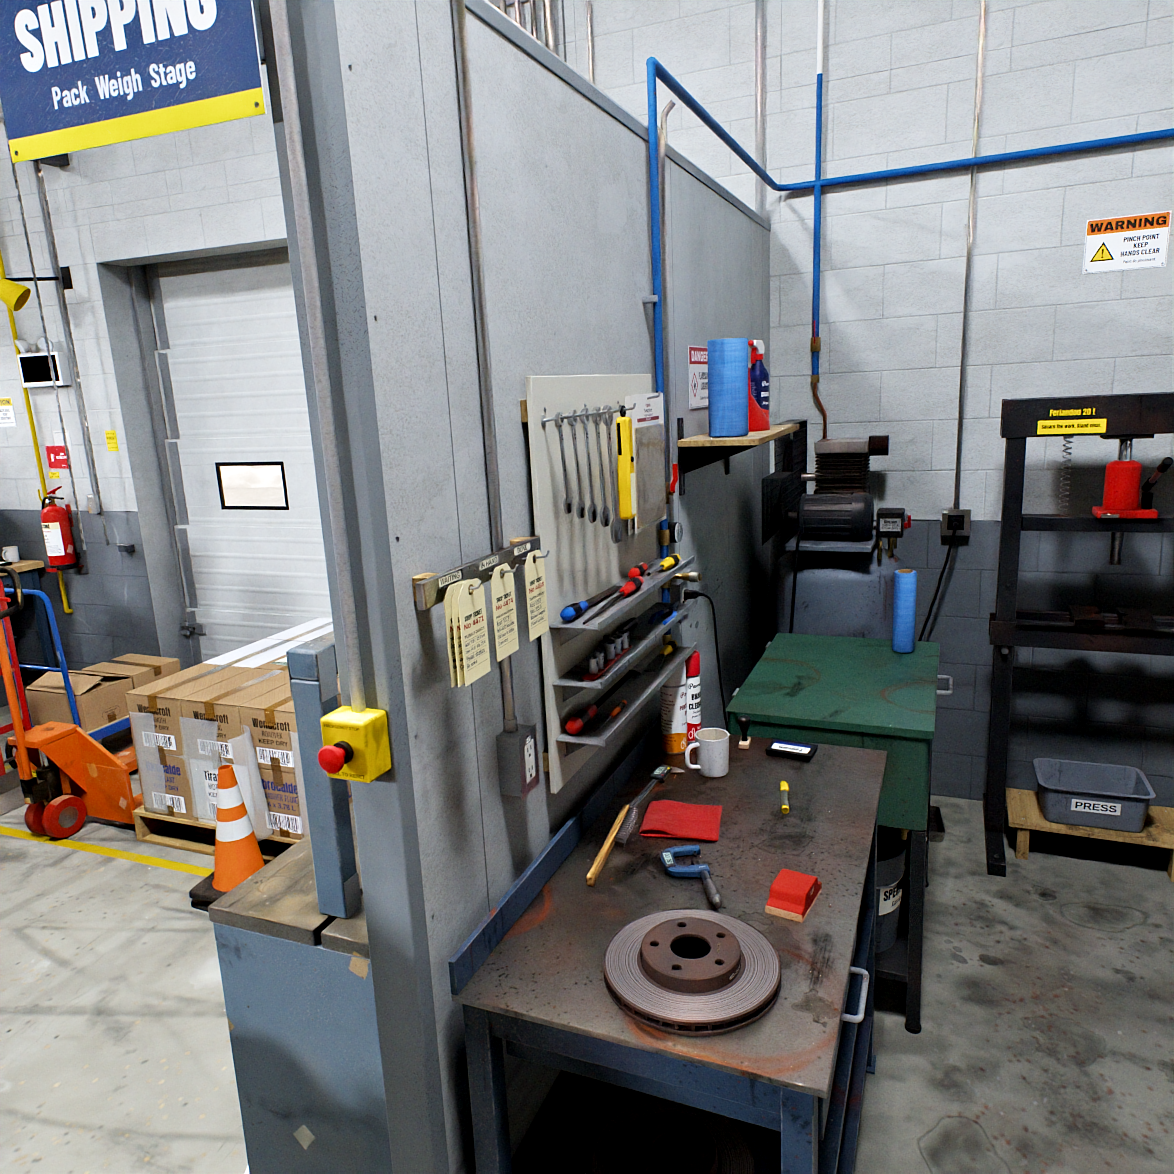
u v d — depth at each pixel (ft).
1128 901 9.872
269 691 11.570
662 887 5.370
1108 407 9.633
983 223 10.741
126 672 15.660
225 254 16.398
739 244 10.118
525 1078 5.630
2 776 14.071
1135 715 11.295
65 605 18.469
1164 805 11.401
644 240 7.096
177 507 18.016
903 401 11.514
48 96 3.959
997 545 11.465
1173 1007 8.257
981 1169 6.689
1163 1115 7.105
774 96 11.314
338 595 4.039
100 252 16.161
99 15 3.758
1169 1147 6.823
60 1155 7.248
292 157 3.539
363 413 3.798
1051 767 11.206
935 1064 7.691
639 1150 4.960
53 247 15.895
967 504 11.493
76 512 17.914
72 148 3.973
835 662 9.243
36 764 12.622
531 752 5.150
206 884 10.695
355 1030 5.725
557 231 5.568
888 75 10.787
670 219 7.702
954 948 9.196
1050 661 11.532
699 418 8.846
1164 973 8.710
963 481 11.451
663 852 5.649
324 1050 5.880
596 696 6.245
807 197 11.421
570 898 5.303
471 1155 5.004
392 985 4.453
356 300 3.726
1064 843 11.103
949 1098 7.334
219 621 18.009
